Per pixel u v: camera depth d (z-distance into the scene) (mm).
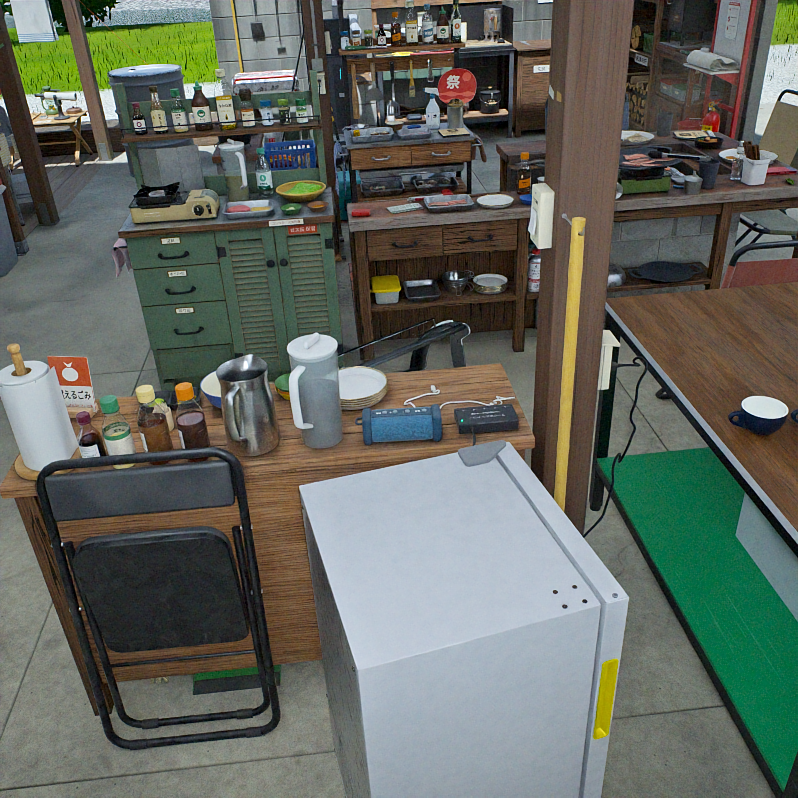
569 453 1907
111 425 1769
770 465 1647
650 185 3533
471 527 1428
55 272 5098
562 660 1293
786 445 1706
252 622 1931
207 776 1967
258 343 3545
